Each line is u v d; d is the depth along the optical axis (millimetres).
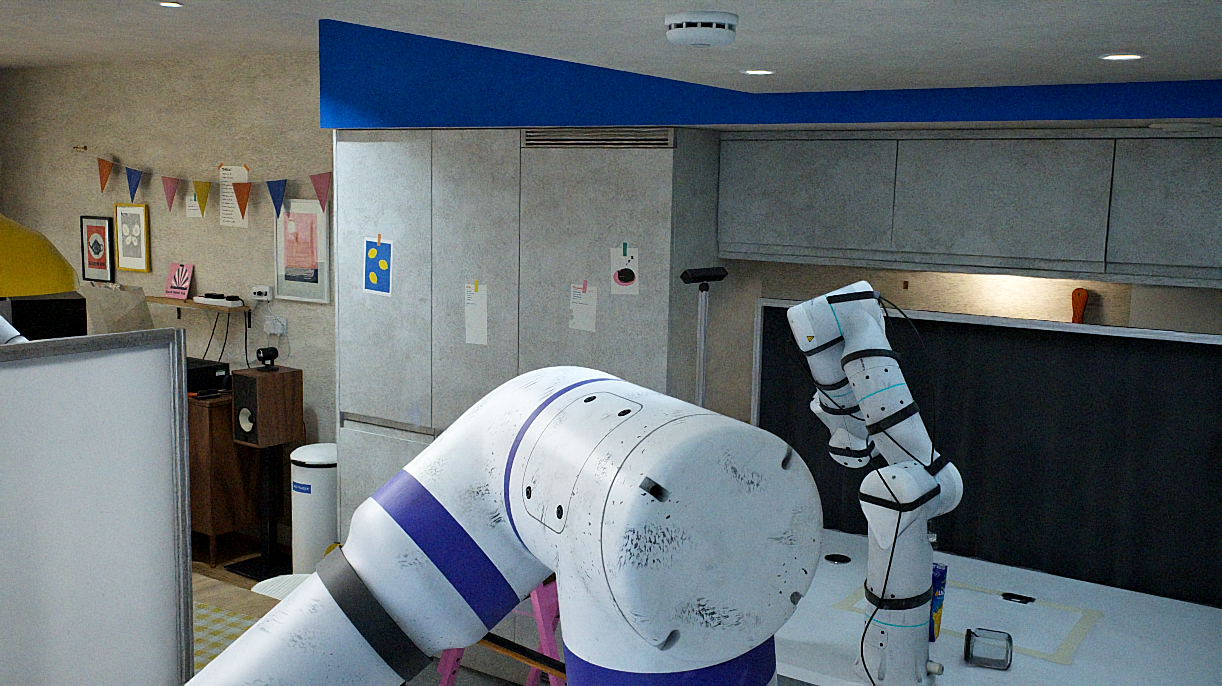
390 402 4304
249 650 657
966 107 2958
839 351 2428
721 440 546
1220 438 2669
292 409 5253
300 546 5084
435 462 693
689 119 3408
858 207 3516
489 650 4254
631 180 3615
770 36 2038
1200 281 3035
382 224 4233
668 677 577
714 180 3754
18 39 5154
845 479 3189
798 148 3606
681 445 542
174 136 5886
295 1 1766
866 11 1731
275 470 5298
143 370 1832
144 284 6153
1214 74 2535
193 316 5951
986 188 3295
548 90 3681
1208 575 2713
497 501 671
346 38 4152
